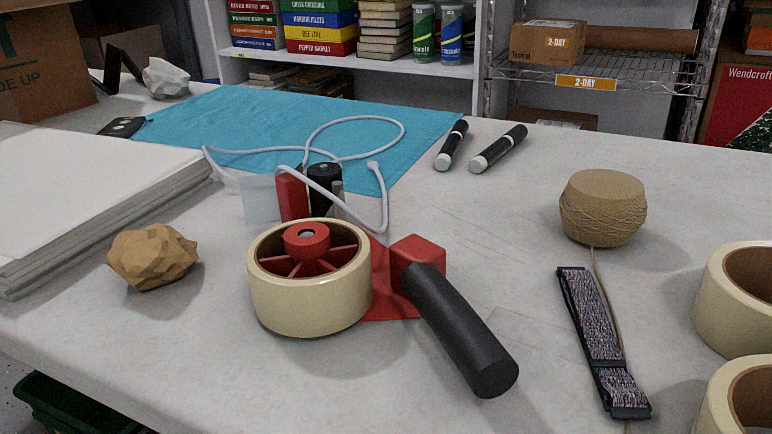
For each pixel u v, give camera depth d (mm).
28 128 723
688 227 507
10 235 472
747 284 406
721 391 277
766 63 1990
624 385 336
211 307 429
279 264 400
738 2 2430
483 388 313
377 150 687
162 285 458
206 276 467
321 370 365
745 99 2059
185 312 425
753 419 311
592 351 362
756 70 2001
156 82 920
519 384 348
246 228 537
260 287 375
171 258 439
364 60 2058
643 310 407
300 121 809
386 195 579
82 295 450
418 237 423
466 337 326
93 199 528
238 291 447
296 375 362
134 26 2785
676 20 1841
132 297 445
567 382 348
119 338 401
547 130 740
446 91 2333
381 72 2437
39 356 408
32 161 620
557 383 348
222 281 460
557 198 567
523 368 360
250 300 435
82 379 389
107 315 426
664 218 523
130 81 1057
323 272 393
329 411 335
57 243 471
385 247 492
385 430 321
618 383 339
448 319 342
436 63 1975
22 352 422
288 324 380
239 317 417
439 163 631
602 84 1609
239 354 382
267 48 2276
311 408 337
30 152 645
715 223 512
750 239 485
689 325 390
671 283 434
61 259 475
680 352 367
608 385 337
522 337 386
